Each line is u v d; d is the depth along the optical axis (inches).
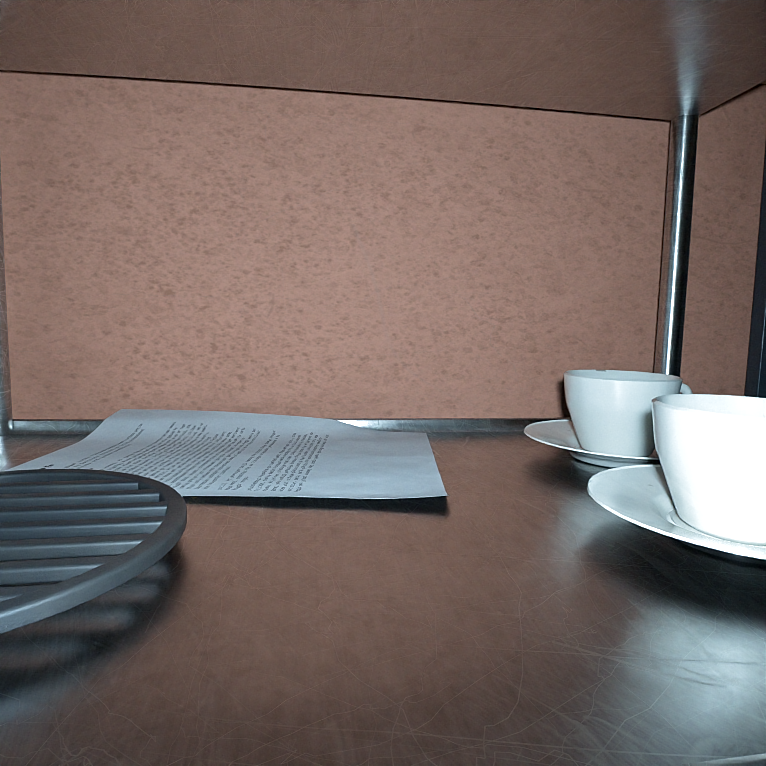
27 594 6.53
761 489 9.09
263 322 21.20
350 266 21.41
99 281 20.21
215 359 21.11
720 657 6.70
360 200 21.18
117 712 5.56
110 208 19.97
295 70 17.44
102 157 19.74
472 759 5.06
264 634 7.06
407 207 21.45
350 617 7.52
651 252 23.06
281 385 21.57
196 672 6.25
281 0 13.56
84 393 20.58
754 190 23.40
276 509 11.80
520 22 14.34
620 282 23.02
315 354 21.61
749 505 9.31
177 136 20.01
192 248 20.53
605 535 10.67
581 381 15.93
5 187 19.40
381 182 21.21
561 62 16.48
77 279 20.09
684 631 7.28
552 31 14.73
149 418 19.48
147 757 4.98
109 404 20.75
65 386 20.46
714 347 23.97
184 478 13.79
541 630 7.28
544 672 6.38
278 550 9.69
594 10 13.66
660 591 8.41
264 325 21.22
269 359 21.39
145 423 19.13
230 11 14.08
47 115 19.33
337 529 10.74
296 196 20.83
